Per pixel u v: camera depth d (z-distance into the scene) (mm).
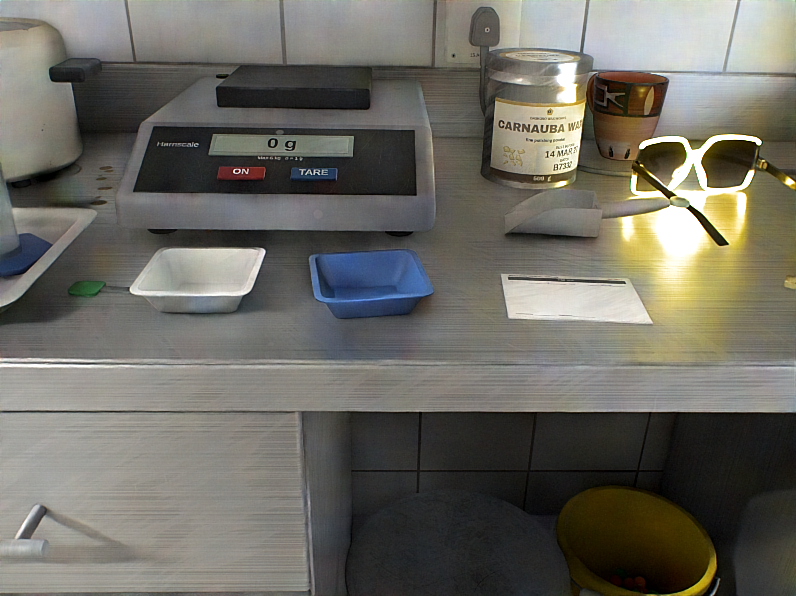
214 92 814
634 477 1297
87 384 468
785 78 964
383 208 626
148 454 503
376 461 1266
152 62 951
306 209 625
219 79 887
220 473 512
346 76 799
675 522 1082
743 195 787
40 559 546
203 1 917
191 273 564
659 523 1104
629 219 712
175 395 474
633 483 1304
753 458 965
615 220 708
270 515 531
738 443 1006
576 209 643
